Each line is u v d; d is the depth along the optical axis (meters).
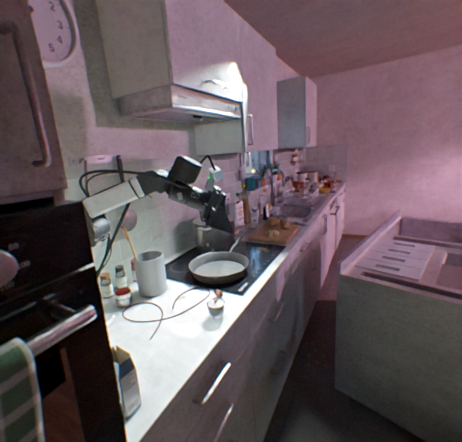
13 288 0.334
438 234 2.140
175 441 0.686
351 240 4.107
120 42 1.061
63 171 0.406
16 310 0.338
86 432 0.433
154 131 1.387
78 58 1.023
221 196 0.722
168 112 1.141
